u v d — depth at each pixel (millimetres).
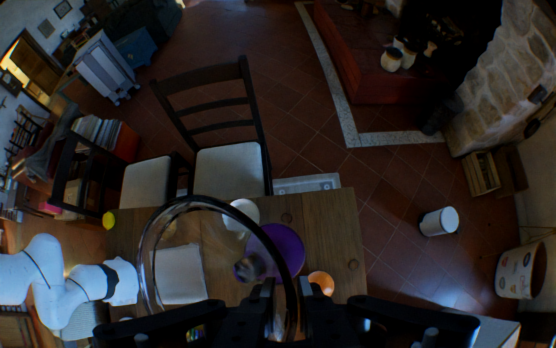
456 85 1139
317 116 1561
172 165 1054
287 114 1593
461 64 1226
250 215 590
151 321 54
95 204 1159
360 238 538
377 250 1197
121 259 580
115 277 465
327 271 521
